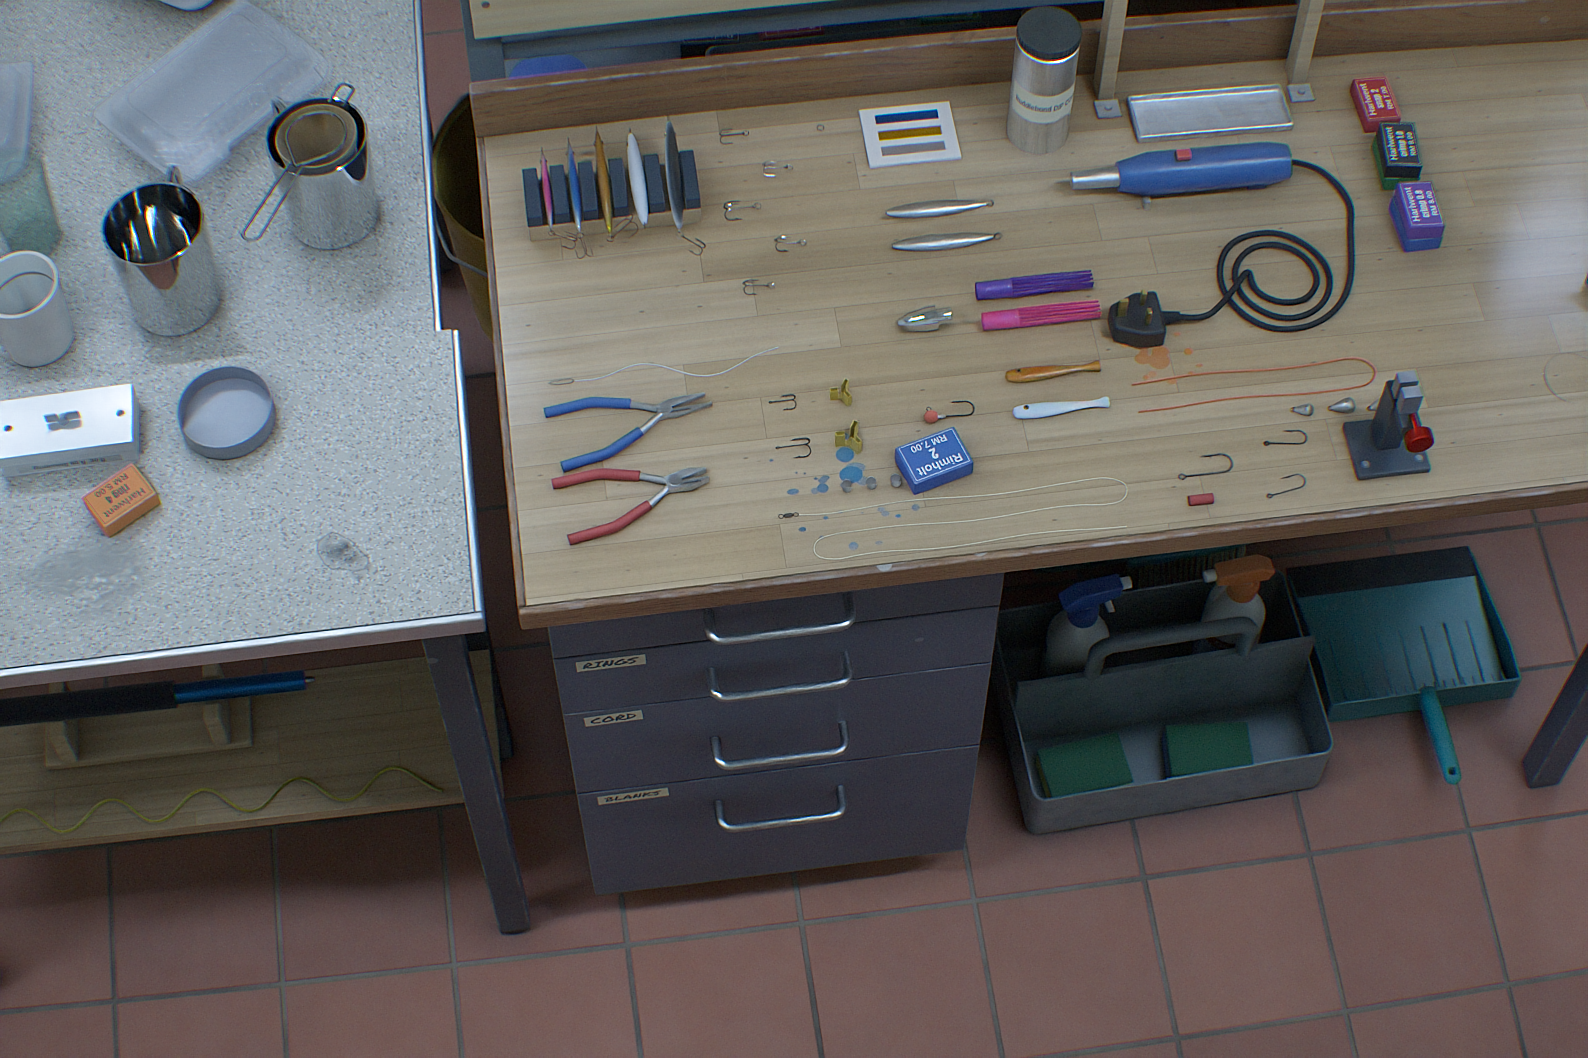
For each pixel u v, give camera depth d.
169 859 2.993
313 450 2.332
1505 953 2.950
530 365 2.379
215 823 2.692
